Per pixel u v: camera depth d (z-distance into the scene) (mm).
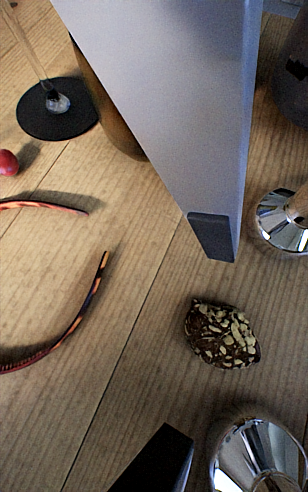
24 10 244
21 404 128
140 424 126
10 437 123
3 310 144
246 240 162
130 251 158
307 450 123
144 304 147
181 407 128
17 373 132
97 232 162
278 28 241
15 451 121
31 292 148
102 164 181
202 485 117
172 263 156
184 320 144
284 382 133
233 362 123
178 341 140
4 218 164
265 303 148
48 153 184
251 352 124
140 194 173
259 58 225
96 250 158
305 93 150
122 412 127
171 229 164
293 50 147
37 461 119
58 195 171
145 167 181
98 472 118
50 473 118
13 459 120
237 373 135
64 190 173
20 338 139
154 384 132
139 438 123
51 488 116
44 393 129
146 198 172
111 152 185
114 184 175
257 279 153
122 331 141
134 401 129
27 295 147
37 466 119
